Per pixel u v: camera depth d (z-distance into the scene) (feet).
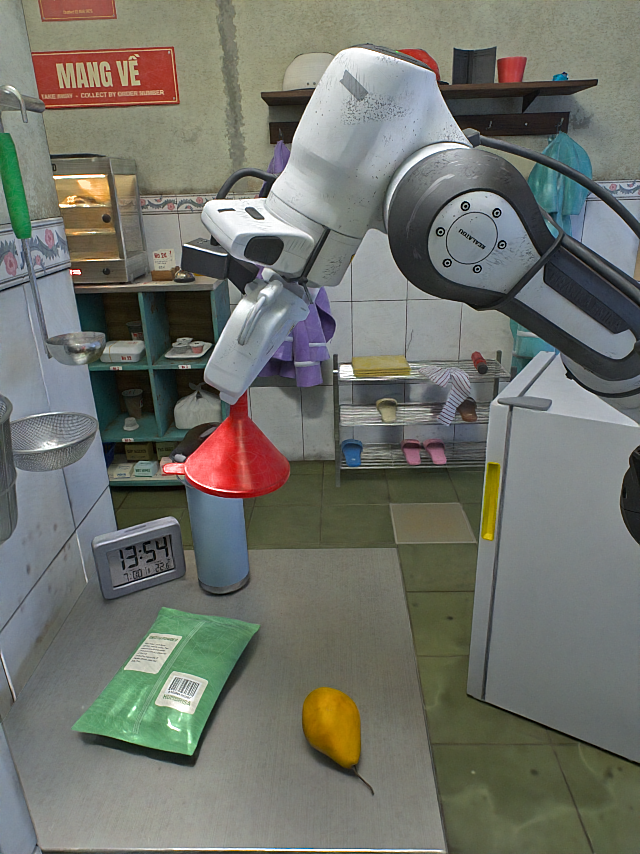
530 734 5.005
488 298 1.420
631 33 7.604
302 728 2.260
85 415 2.458
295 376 8.978
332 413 9.668
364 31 7.667
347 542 7.727
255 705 2.366
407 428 9.734
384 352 9.262
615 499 4.075
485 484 4.540
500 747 4.905
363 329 9.134
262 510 8.542
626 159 8.154
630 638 4.361
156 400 8.451
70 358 2.584
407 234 1.344
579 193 7.956
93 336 2.778
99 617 2.876
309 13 7.607
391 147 1.496
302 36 7.704
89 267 7.847
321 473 9.555
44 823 1.953
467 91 7.211
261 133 8.143
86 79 7.915
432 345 9.201
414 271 1.393
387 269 8.787
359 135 1.457
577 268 1.411
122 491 9.199
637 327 1.525
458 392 8.487
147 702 2.260
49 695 2.444
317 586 3.044
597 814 4.374
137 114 8.093
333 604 2.912
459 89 7.103
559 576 4.488
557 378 4.782
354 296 8.947
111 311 9.074
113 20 7.688
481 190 1.269
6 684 2.552
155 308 8.455
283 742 2.206
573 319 1.484
